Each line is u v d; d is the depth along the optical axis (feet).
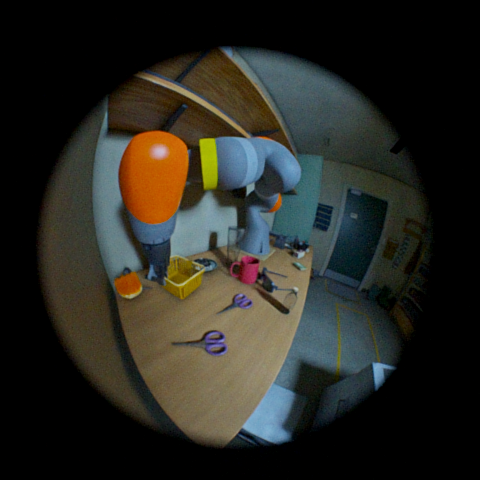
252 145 0.682
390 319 2.602
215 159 0.655
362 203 4.823
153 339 0.644
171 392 0.331
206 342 0.736
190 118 0.729
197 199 1.925
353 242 5.744
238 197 2.431
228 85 0.762
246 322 0.995
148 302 0.974
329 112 1.891
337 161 5.082
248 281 1.560
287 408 1.010
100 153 0.541
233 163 0.661
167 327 0.790
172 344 0.661
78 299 0.244
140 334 0.636
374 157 2.620
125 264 1.235
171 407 0.240
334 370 1.714
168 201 0.542
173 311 0.968
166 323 0.823
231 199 2.623
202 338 0.778
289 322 1.003
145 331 0.680
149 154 0.328
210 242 2.536
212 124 0.864
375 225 4.486
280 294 1.431
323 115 2.190
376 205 4.163
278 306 1.223
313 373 1.842
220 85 0.760
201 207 2.054
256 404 0.332
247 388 0.440
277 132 1.901
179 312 0.976
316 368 1.968
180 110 0.555
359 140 2.347
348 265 6.171
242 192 2.583
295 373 1.968
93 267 0.588
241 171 0.714
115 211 0.965
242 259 1.665
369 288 5.124
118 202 0.963
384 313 3.171
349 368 1.562
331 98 1.241
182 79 0.496
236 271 1.869
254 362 0.628
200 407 0.288
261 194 1.761
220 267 1.921
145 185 0.399
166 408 0.223
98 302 0.482
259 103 1.111
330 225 6.614
